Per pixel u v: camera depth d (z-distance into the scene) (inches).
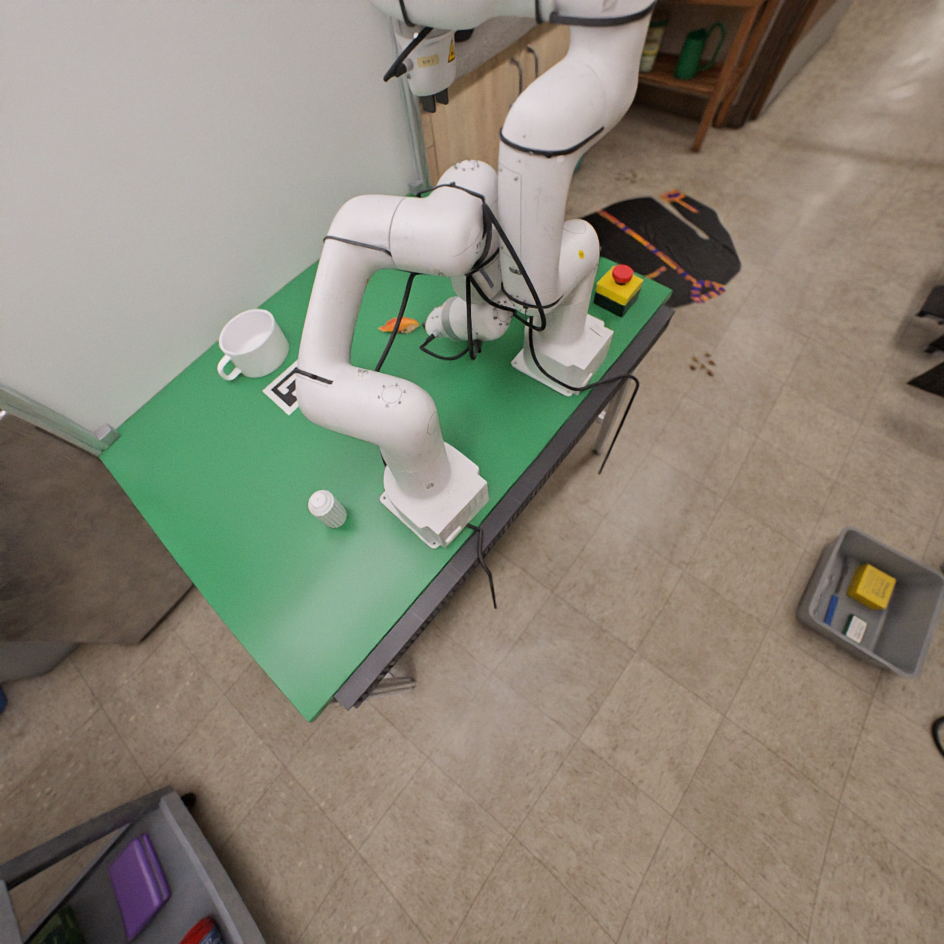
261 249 34.21
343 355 19.73
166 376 33.82
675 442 60.20
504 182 16.38
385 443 18.85
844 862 39.61
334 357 19.17
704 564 52.63
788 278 72.60
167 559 48.63
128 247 26.66
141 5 22.20
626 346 32.08
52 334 26.13
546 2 14.02
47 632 40.75
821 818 40.86
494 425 29.91
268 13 25.80
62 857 32.39
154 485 30.04
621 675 48.03
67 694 51.28
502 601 52.85
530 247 18.20
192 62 24.34
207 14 23.93
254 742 47.47
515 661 49.70
